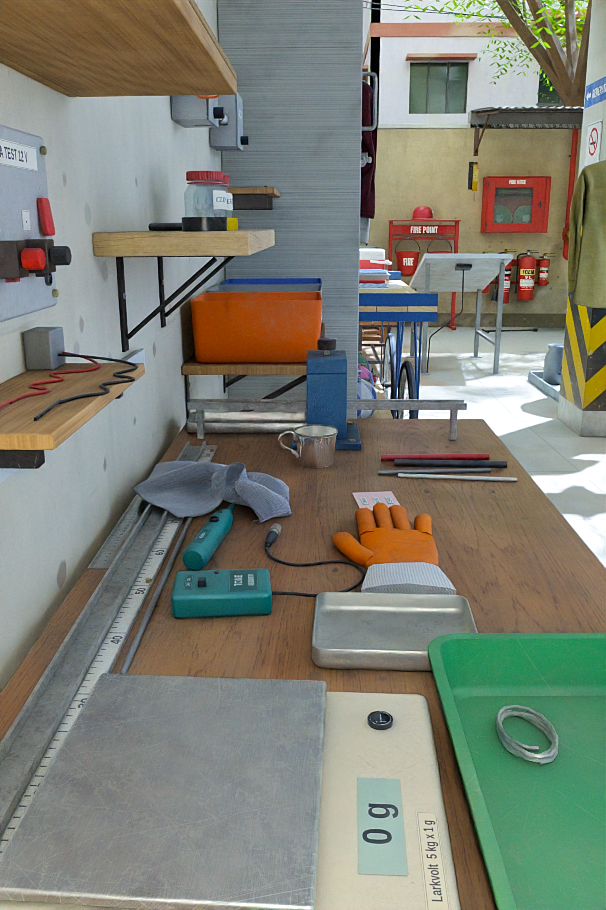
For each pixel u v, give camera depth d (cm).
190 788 45.2
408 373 326.4
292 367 157.2
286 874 39.1
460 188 862.9
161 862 39.9
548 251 879.2
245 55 210.0
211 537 89.7
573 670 63.2
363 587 80.0
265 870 39.4
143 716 52.0
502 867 40.2
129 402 116.2
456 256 578.7
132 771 46.7
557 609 77.8
